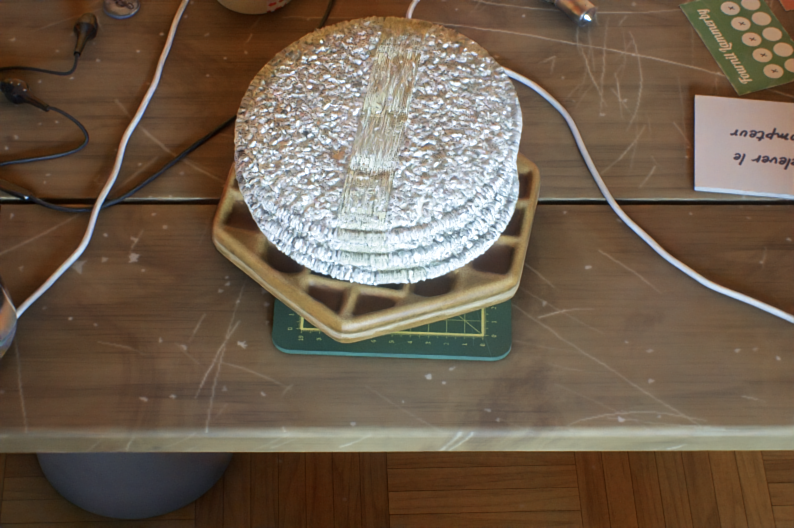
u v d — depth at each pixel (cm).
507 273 115.2
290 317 114.8
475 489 196.3
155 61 128.1
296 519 193.5
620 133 125.1
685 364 113.8
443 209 108.7
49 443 110.4
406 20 116.4
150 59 128.2
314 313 113.2
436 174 109.0
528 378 112.9
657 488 196.8
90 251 118.0
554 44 130.0
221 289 116.4
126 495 189.4
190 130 124.4
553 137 124.7
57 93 126.1
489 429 110.7
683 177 122.9
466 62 113.6
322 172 109.4
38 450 110.8
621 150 124.2
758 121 125.5
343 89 112.4
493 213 112.3
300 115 111.7
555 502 195.5
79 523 192.6
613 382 112.9
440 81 112.5
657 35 130.8
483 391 112.3
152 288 116.4
